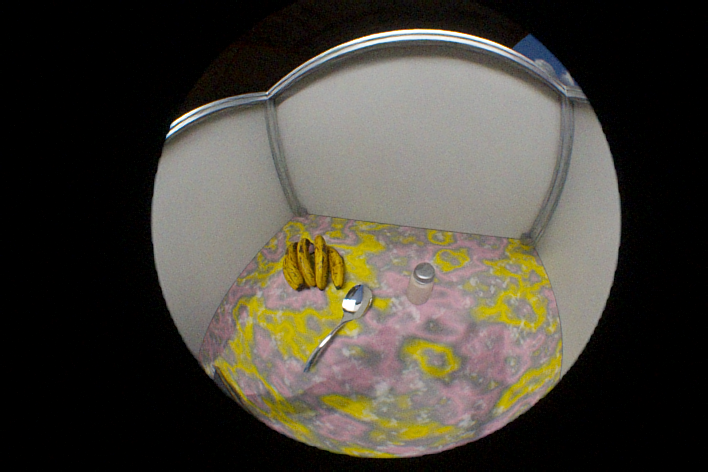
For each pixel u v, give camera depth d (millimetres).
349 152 386
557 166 169
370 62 201
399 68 203
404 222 490
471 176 329
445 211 419
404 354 181
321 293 296
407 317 246
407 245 420
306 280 296
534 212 298
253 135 293
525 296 207
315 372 135
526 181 264
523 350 99
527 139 197
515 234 374
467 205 383
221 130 148
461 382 105
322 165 437
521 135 200
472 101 209
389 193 438
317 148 400
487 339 165
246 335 144
